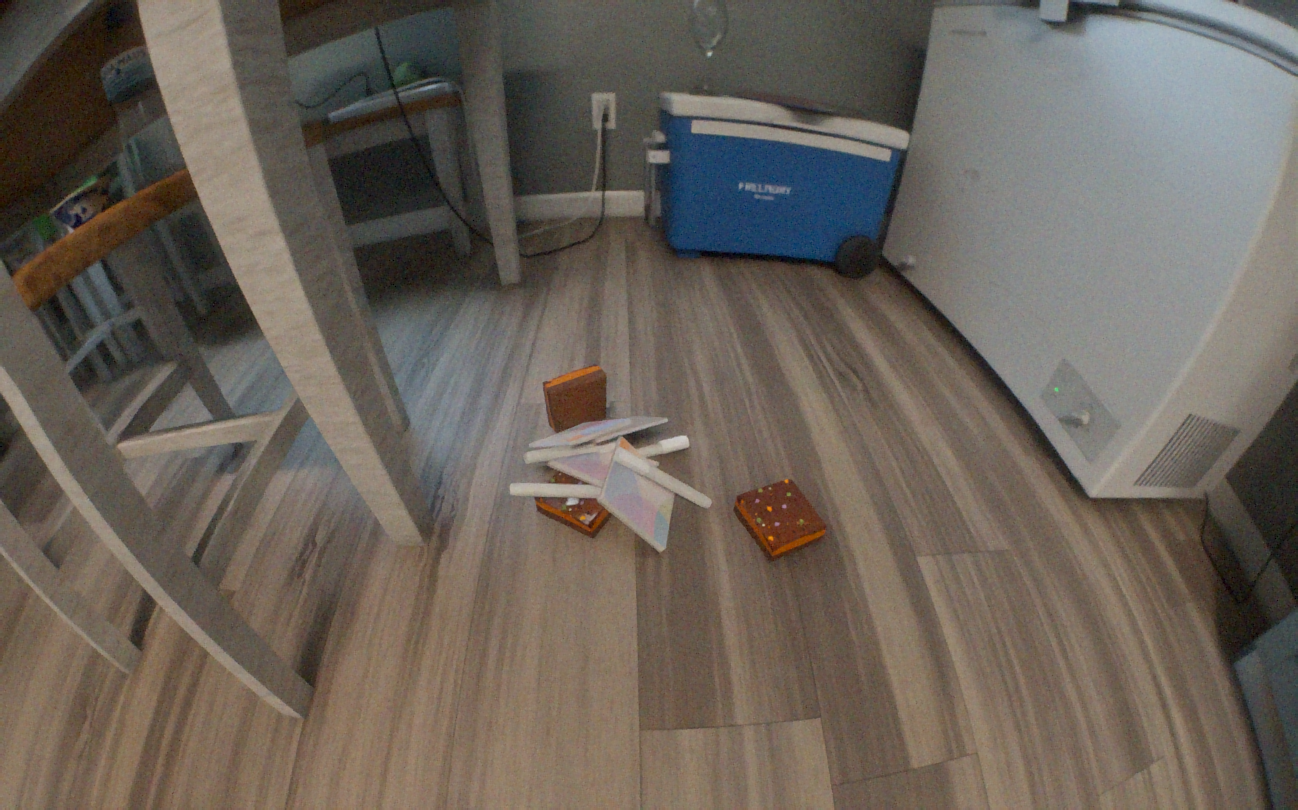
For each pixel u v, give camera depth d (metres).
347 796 0.347
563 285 0.976
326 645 0.447
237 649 0.310
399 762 0.374
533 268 1.053
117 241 0.160
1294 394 0.259
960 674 0.408
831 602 0.475
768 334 0.829
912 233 0.935
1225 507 0.480
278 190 0.216
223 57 0.127
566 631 0.464
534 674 0.435
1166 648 0.374
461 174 1.208
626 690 0.424
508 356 0.788
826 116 0.739
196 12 0.096
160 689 0.389
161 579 0.234
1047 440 0.653
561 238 1.200
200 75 0.130
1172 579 0.442
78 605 0.320
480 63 0.599
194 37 0.109
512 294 0.957
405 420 0.665
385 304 0.981
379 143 0.874
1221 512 0.492
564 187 1.267
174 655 0.421
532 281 0.999
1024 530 0.525
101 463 0.182
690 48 0.914
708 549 0.524
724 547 0.525
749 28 0.848
